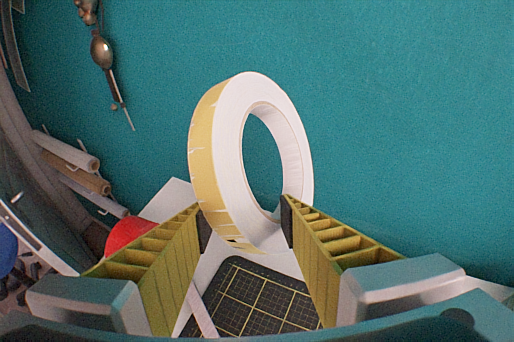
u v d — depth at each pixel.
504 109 0.211
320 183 0.435
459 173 0.299
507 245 0.327
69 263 0.664
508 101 0.202
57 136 0.874
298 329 0.319
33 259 1.354
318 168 0.413
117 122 0.579
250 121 0.404
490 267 0.380
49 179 1.223
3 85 0.766
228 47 0.324
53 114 0.746
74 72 0.512
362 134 0.334
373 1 0.213
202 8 0.294
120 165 0.747
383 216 0.423
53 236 0.730
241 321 0.327
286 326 0.322
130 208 1.005
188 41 0.340
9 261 0.808
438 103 0.255
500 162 0.254
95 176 0.866
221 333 0.314
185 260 0.091
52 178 1.243
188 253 0.096
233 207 0.116
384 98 0.285
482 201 0.306
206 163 0.111
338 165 0.390
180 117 0.468
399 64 0.248
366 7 0.221
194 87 0.401
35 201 0.817
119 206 0.954
